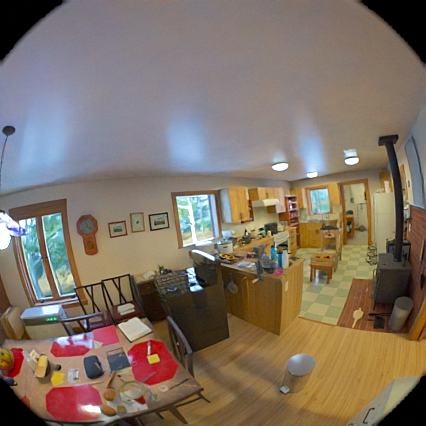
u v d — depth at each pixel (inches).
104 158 58.84
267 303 71.81
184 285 71.28
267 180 189.48
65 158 44.88
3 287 33.67
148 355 33.80
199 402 33.74
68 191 73.17
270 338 66.36
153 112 37.43
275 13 8.91
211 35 15.18
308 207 215.30
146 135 50.00
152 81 25.18
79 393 12.90
